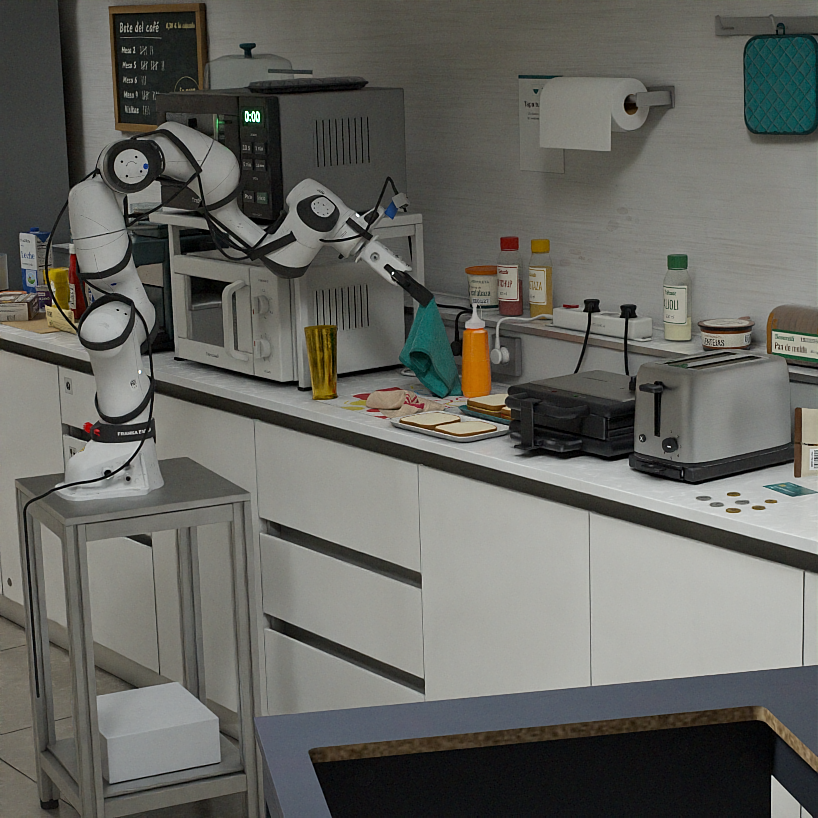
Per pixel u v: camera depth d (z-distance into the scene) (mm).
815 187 3712
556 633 3568
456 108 4559
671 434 3369
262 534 4360
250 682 4075
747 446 3412
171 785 4055
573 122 4030
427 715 1924
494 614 3711
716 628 3227
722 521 3151
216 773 4091
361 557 4140
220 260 4527
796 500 3235
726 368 3377
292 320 4319
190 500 3946
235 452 4403
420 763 1884
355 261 4149
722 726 1934
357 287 4406
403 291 4487
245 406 4439
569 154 4264
